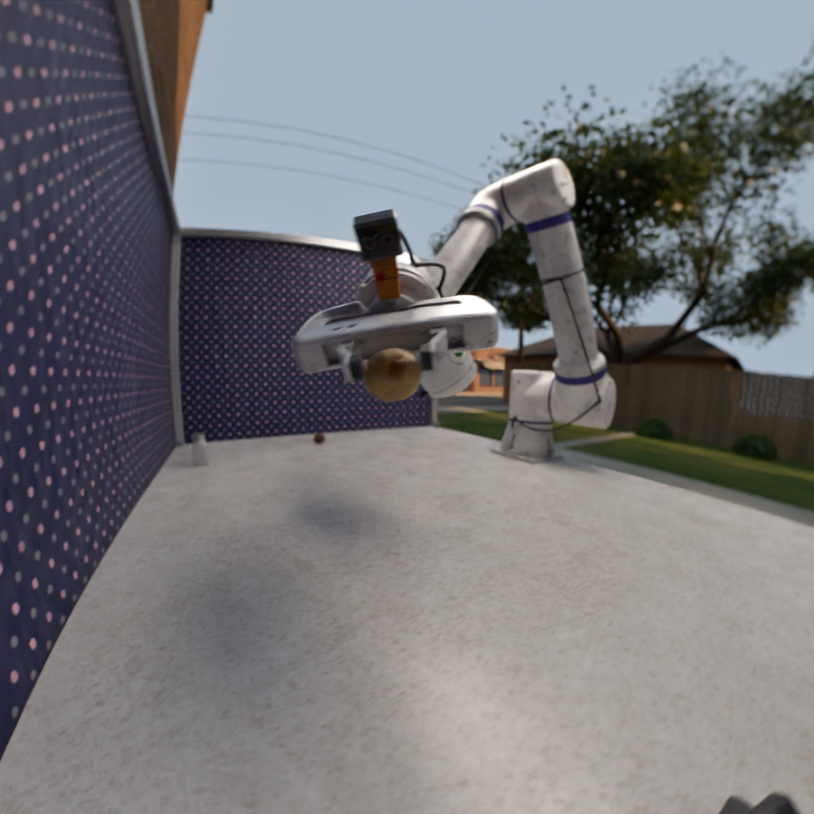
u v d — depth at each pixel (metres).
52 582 0.241
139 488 0.626
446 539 0.491
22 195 0.172
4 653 0.145
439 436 1.419
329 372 1.438
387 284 0.303
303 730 0.186
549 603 0.320
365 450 1.128
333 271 1.344
